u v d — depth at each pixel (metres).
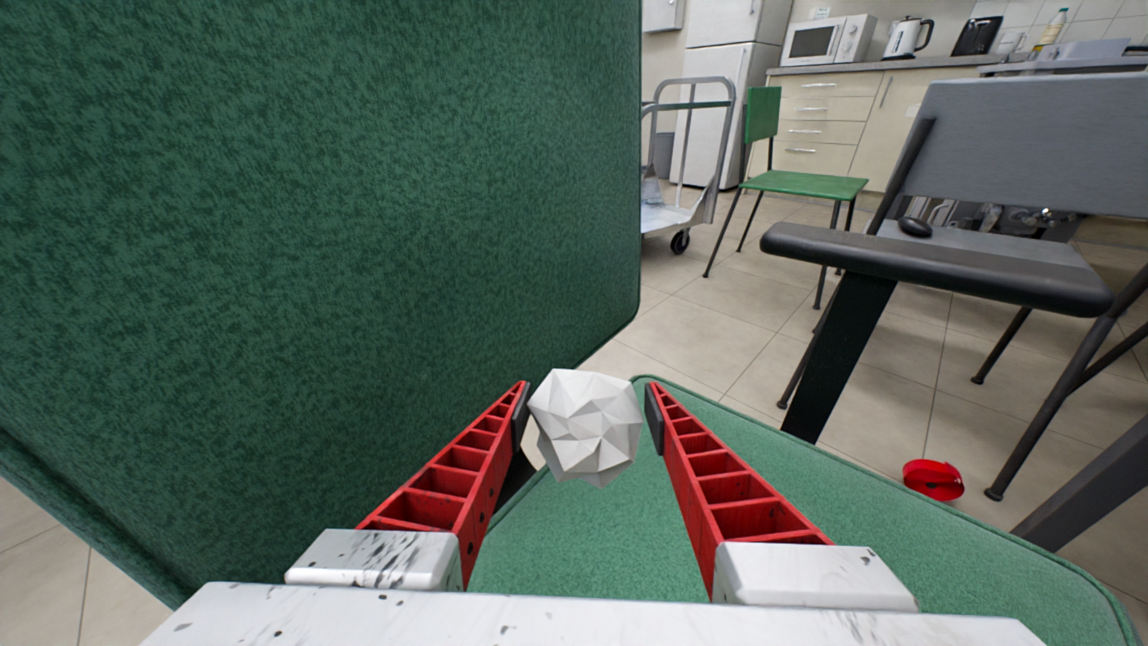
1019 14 2.177
